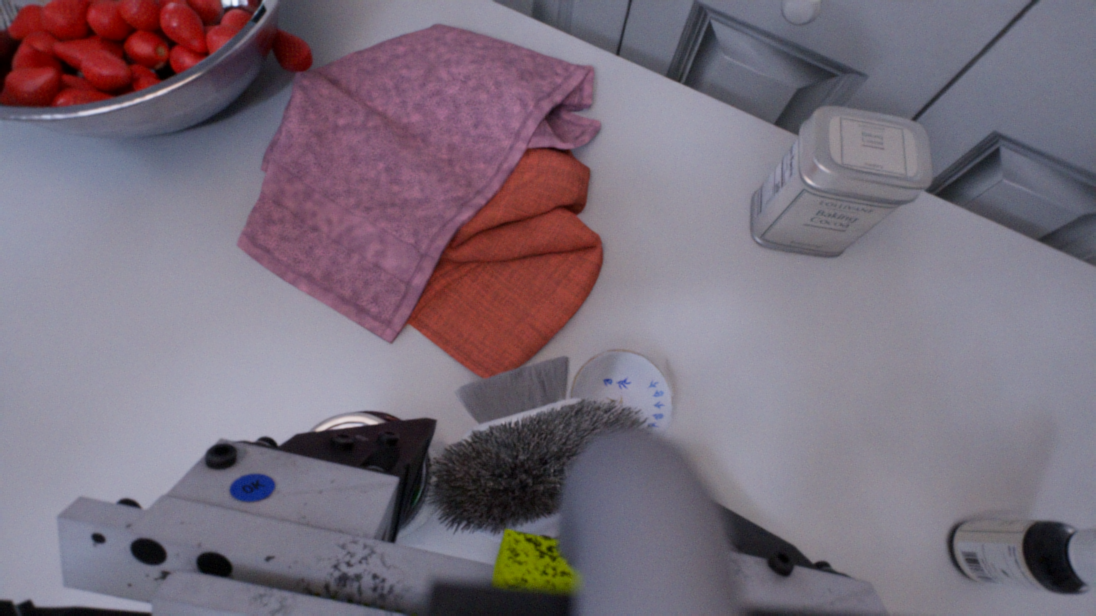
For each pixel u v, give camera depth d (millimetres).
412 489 178
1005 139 576
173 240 449
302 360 426
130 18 451
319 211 454
